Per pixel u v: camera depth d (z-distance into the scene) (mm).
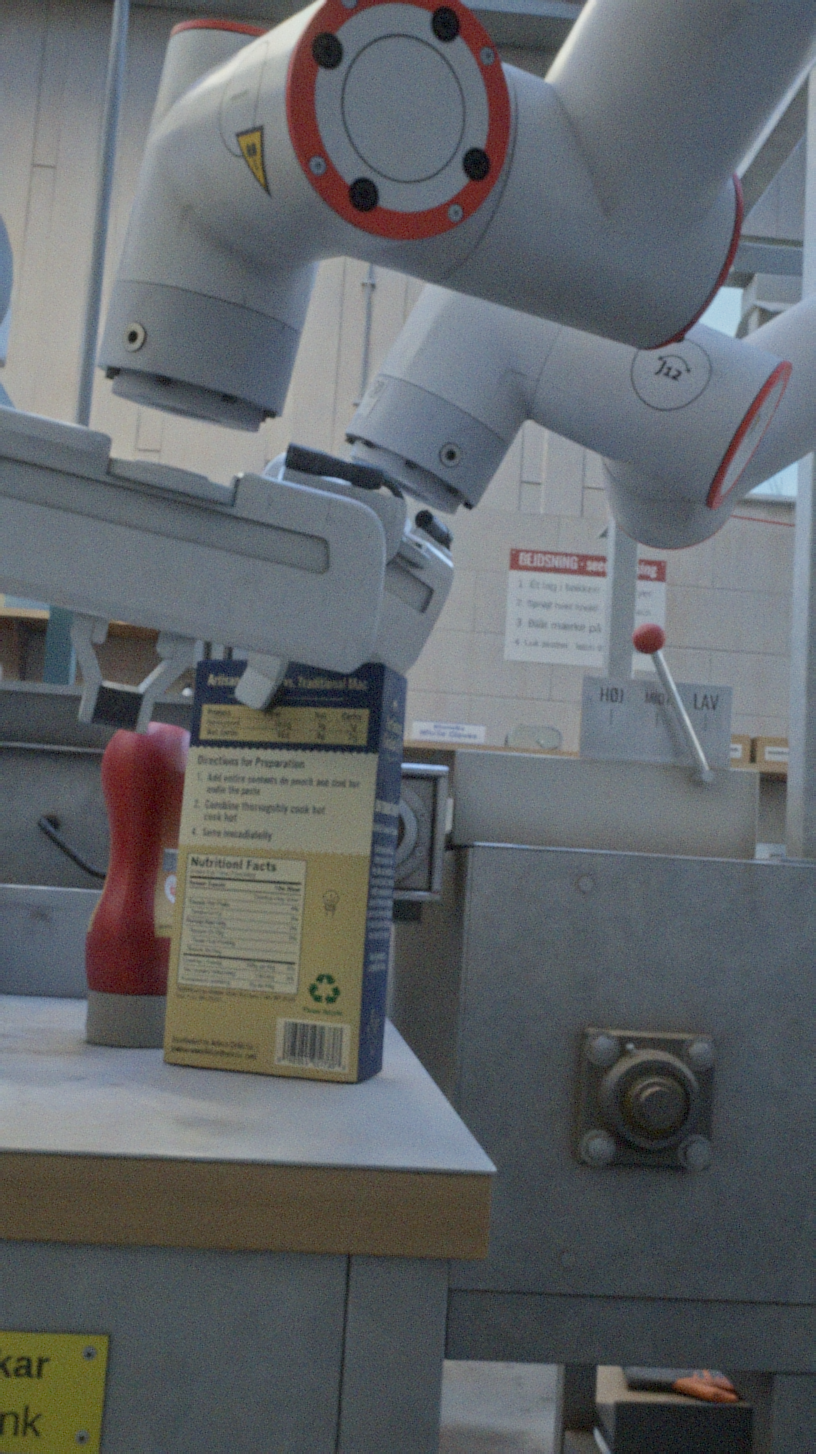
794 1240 1168
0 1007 904
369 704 679
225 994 677
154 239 529
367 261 485
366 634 585
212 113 474
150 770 738
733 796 1287
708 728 1287
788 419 739
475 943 1174
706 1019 1183
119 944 727
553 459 4291
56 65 4311
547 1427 2530
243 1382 475
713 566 4294
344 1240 472
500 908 1179
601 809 1275
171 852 760
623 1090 1141
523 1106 1162
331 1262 482
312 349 4268
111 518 555
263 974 673
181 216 524
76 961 1002
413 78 430
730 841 1282
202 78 514
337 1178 474
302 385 4252
